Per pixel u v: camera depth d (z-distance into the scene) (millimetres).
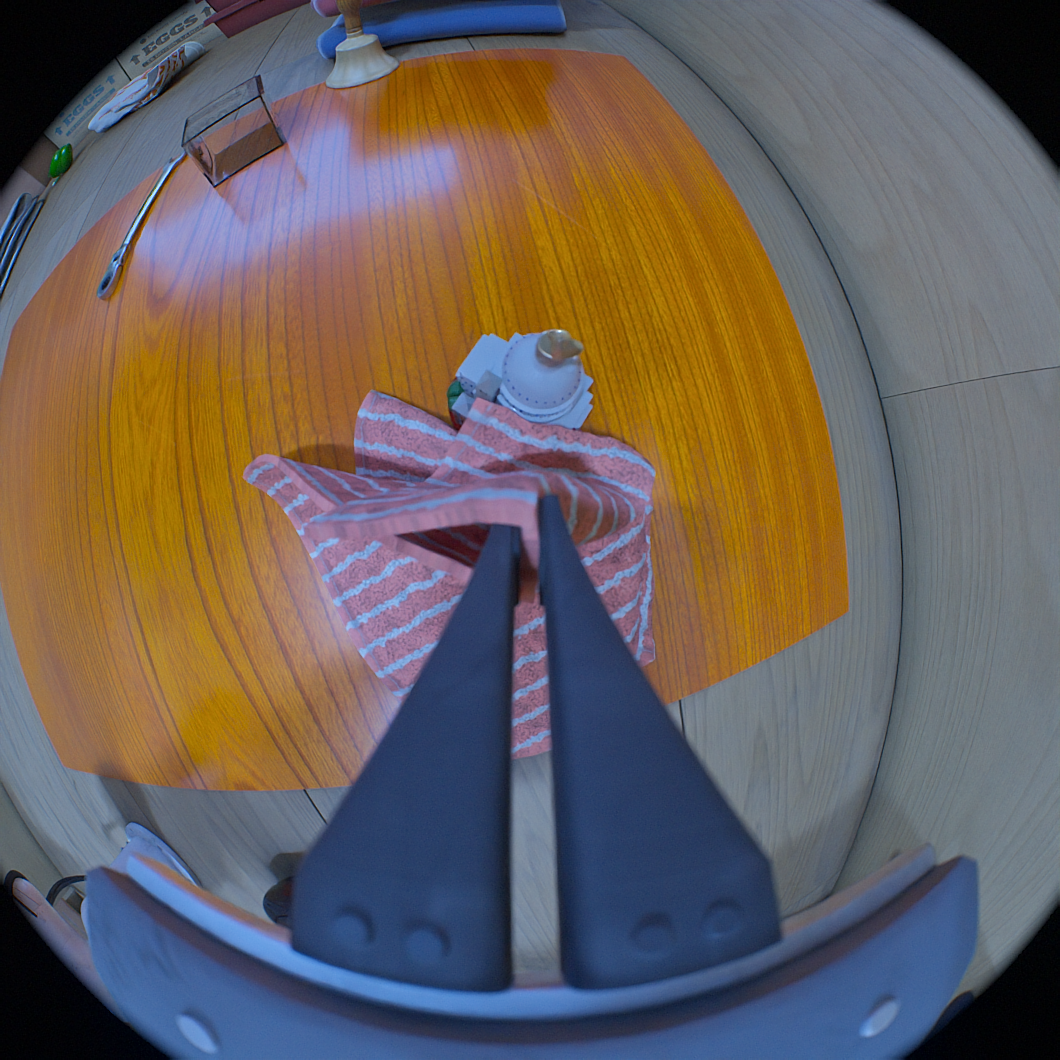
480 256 213
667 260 229
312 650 217
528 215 214
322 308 201
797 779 288
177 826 203
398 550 111
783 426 250
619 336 229
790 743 280
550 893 259
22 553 150
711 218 232
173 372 185
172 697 200
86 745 177
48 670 164
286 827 222
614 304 227
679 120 220
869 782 319
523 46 189
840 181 181
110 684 187
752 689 266
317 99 167
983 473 171
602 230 221
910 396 232
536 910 260
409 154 195
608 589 200
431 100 188
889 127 82
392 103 183
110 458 179
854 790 313
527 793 246
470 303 215
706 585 249
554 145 210
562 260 220
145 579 193
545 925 264
